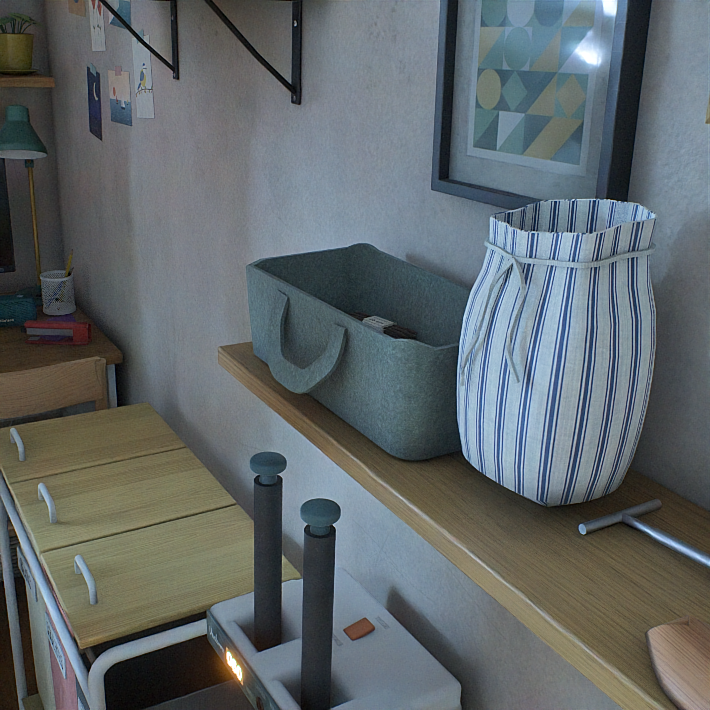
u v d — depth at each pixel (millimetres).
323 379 786
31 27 2298
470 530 649
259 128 1289
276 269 965
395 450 744
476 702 1019
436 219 946
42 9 2298
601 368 600
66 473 1540
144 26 1651
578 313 590
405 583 1119
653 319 616
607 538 645
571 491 637
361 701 926
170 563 1299
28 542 1509
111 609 1194
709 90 636
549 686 898
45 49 2332
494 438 652
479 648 997
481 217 880
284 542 1440
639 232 593
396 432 737
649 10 668
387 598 1166
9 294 2440
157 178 1716
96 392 1854
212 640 1064
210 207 1501
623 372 610
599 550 630
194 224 1579
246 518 1424
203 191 1518
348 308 1027
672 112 666
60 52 2215
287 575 1282
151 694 1486
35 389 1769
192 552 1328
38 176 2425
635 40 670
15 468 1550
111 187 2001
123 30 1761
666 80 667
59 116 2324
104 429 1708
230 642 1012
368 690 942
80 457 1597
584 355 594
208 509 1447
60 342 2084
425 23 912
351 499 1213
